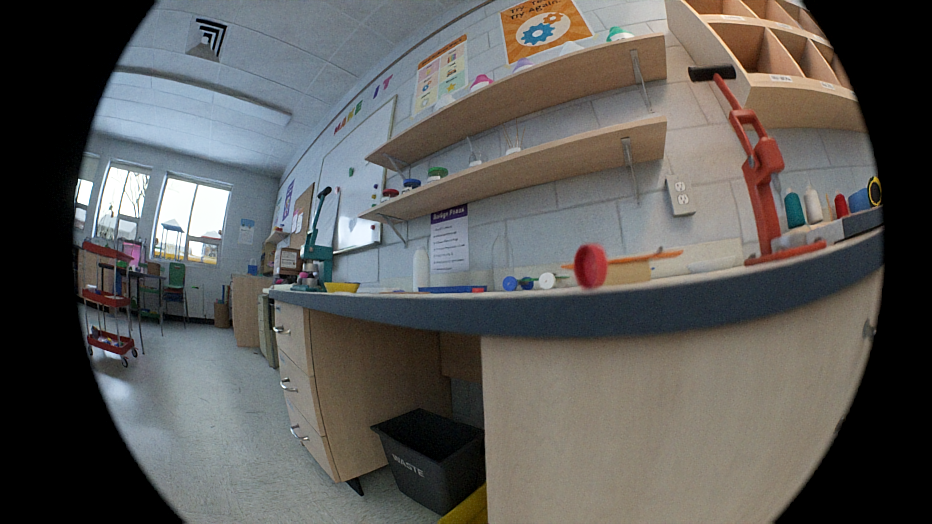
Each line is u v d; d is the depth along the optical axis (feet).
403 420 2.283
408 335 2.703
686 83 1.842
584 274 0.750
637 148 1.928
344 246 5.263
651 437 0.431
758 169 0.556
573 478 0.515
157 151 4.822
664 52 1.612
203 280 8.089
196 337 5.217
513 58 3.293
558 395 0.610
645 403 0.470
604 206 2.394
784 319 0.271
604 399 0.536
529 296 0.622
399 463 1.768
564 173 2.538
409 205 3.370
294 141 9.661
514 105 2.853
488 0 3.904
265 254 9.965
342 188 5.789
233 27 2.684
